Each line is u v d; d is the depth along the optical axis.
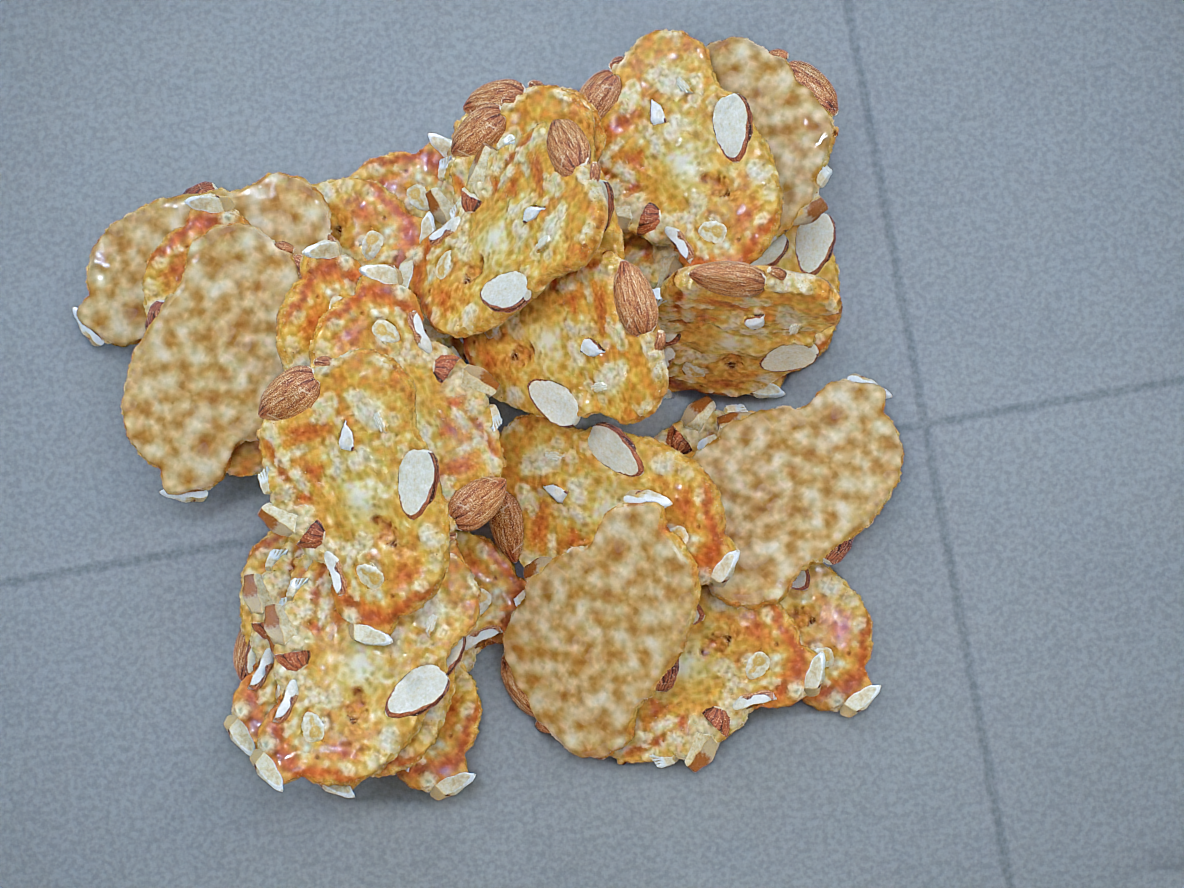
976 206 0.979
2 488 0.969
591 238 0.890
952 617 0.967
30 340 0.973
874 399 0.956
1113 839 0.962
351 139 0.979
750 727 0.964
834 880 0.960
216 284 0.931
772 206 0.920
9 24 0.981
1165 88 0.982
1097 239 0.978
